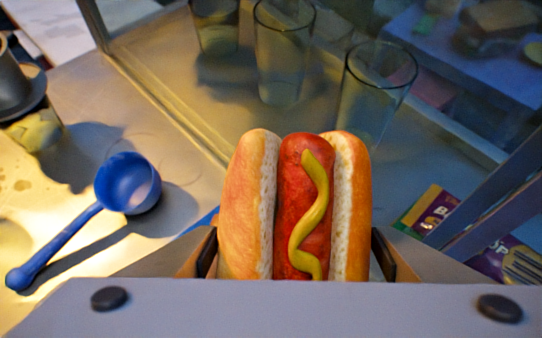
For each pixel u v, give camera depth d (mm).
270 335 53
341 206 131
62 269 376
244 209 128
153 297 63
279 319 56
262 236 129
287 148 128
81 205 417
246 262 129
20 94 386
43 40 760
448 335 52
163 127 481
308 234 128
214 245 146
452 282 95
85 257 383
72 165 448
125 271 107
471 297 60
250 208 127
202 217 408
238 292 64
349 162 129
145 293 64
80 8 497
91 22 510
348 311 58
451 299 60
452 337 51
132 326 56
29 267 357
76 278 70
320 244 129
